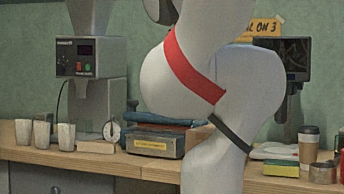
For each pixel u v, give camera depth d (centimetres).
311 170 136.2
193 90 81.0
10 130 213.4
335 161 153.7
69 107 198.8
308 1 180.7
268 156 158.7
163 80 81.8
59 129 171.6
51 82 233.5
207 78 79.6
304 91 183.6
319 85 181.1
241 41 192.3
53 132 201.3
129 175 154.5
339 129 167.6
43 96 236.1
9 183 181.1
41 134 174.0
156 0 103.5
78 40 184.9
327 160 149.2
